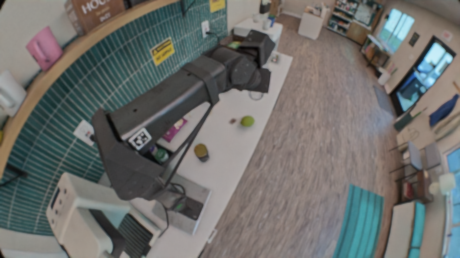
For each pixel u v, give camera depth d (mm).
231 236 1140
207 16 794
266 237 1128
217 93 219
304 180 1415
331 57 2861
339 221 1138
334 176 1417
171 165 590
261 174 1463
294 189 1370
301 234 1118
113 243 216
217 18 895
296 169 1483
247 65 234
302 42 3147
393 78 2126
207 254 1037
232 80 229
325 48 3114
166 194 285
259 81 362
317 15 2790
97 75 381
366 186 1307
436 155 661
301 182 1405
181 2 549
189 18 672
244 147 639
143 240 370
